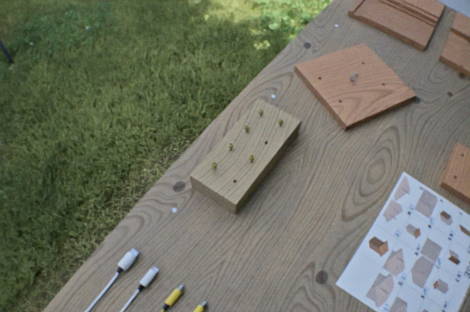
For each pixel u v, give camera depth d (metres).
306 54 0.804
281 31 1.911
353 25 0.871
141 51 1.860
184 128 1.599
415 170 0.645
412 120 0.708
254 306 0.520
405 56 0.815
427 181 0.632
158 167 1.518
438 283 0.530
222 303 0.523
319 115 0.710
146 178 1.490
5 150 1.560
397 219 0.592
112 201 1.424
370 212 0.601
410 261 0.552
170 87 1.688
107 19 1.998
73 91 1.707
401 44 0.839
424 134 0.690
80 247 1.313
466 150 0.651
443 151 0.669
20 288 1.216
